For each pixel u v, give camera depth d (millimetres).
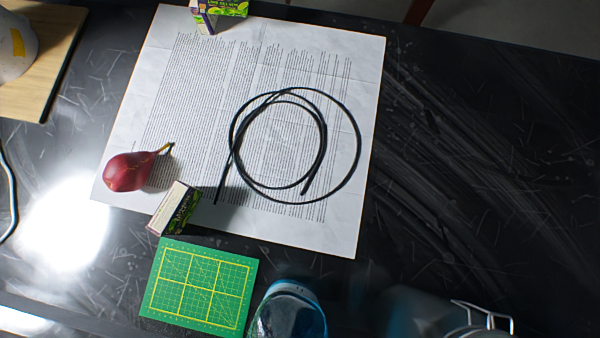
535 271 446
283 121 517
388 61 539
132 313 452
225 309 447
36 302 454
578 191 472
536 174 481
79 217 490
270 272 460
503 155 491
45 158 517
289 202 479
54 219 491
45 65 551
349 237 468
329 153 501
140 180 461
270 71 540
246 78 539
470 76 527
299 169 496
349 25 559
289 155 502
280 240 470
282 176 494
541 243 455
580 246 452
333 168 494
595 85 515
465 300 441
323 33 556
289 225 475
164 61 553
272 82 535
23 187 506
